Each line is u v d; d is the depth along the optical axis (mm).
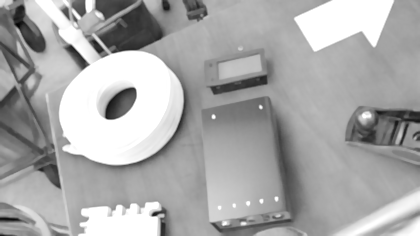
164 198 604
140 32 1822
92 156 623
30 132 1606
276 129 573
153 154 640
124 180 634
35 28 2087
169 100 613
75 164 671
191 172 610
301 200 550
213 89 644
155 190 613
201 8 1631
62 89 749
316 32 655
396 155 532
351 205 530
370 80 597
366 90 592
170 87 621
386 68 598
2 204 827
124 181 634
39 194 1770
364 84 597
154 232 554
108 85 662
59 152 690
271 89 634
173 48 721
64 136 688
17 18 1994
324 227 528
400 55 601
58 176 1616
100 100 664
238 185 528
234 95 647
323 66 627
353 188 539
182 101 656
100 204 628
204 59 692
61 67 2058
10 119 1495
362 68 608
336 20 654
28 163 1561
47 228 859
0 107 1367
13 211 809
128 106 693
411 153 513
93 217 587
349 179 545
